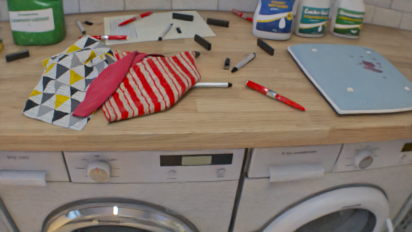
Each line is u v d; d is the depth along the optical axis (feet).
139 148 1.933
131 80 2.132
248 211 2.727
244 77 2.415
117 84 2.080
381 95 2.142
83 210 2.403
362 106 2.080
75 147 1.885
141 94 2.081
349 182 2.661
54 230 2.467
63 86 2.072
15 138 1.803
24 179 2.145
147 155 2.213
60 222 2.431
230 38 2.955
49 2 2.532
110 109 1.982
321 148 2.339
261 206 2.704
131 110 1.937
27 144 1.839
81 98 2.057
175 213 2.687
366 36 3.364
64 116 1.935
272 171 2.346
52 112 1.958
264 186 2.546
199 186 2.468
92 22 3.165
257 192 2.582
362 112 2.082
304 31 3.068
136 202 2.566
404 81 2.344
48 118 1.910
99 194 2.435
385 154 2.482
